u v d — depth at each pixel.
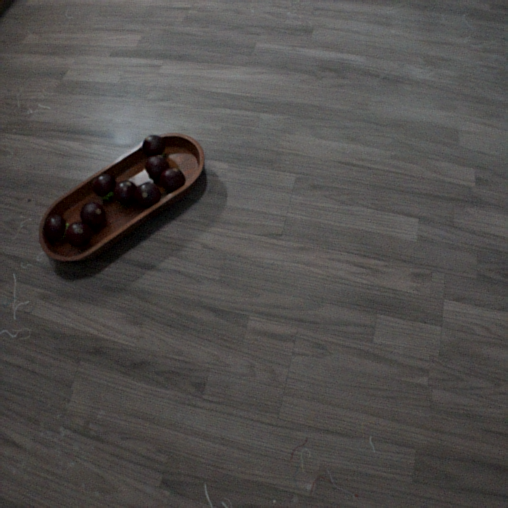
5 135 1.075
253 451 0.679
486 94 1.018
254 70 1.105
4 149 1.050
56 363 0.770
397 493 0.630
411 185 0.900
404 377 0.717
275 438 0.687
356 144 0.961
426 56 1.097
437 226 0.849
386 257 0.826
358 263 0.824
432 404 0.691
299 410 0.706
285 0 1.263
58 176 0.986
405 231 0.849
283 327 0.776
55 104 1.113
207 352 0.764
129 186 0.840
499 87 1.028
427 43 1.124
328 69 1.089
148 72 1.138
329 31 1.170
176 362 0.759
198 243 0.870
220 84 1.088
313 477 0.653
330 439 0.679
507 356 0.716
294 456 0.671
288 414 0.704
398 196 0.889
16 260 0.884
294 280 0.817
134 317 0.804
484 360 0.717
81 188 0.885
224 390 0.730
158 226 0.896
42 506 0.650
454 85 1.038
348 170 0.928
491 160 0.919
